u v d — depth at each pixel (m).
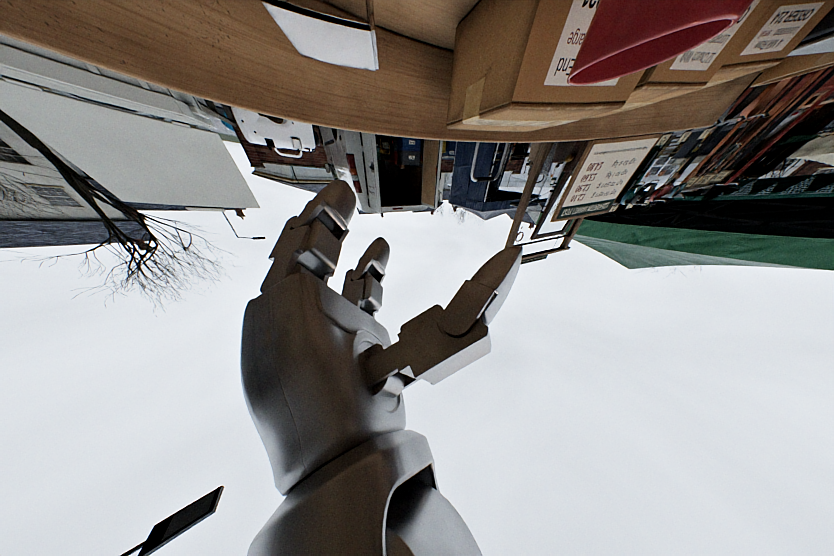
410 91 0.398
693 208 5.240
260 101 0.333
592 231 4.156
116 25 0.285
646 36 0.171
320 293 0.090
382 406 0.084
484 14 0.298
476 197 6.751
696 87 0.440
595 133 0.648
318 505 0.054
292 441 0.067
